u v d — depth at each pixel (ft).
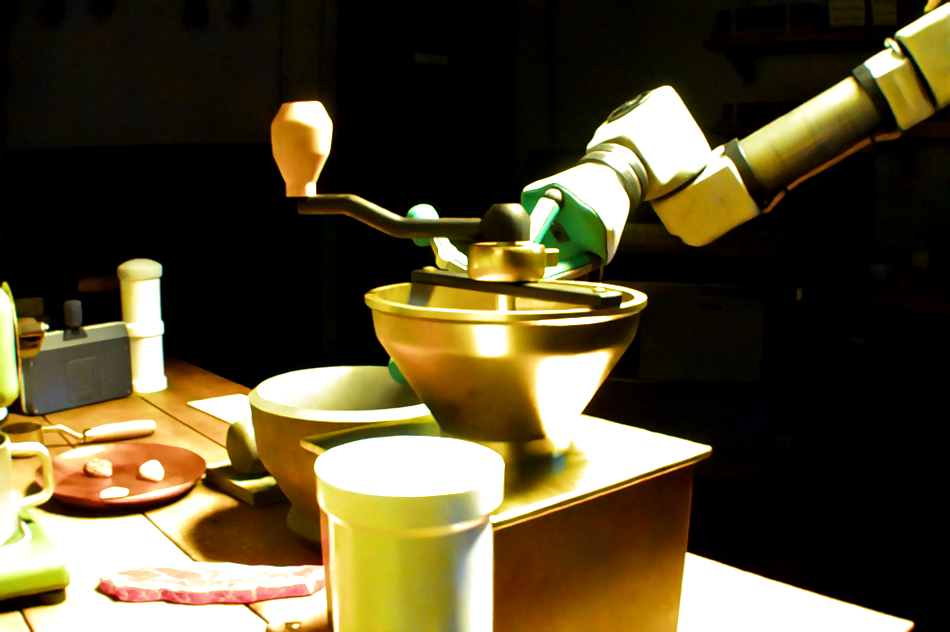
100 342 3.094
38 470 2.152
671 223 2.502
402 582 0.798
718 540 8.610
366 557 0.803
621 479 1.195
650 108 2.347
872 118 2.231
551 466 1.248
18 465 2.335
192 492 2.222
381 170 10.716
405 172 10.950
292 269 10.083
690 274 5.157
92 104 8.239
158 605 1.568
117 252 8.664
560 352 1.153
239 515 2.078
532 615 1.139
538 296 1.237
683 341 8.764
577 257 2.202
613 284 4.766
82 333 3.038
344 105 10.252
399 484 0.884
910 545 6.867
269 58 9.512
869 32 7.864
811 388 4.735
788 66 9.454
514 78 11.898
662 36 10.785
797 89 9.411
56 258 8.217
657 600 1.325
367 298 1.261
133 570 1.641
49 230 8.127
